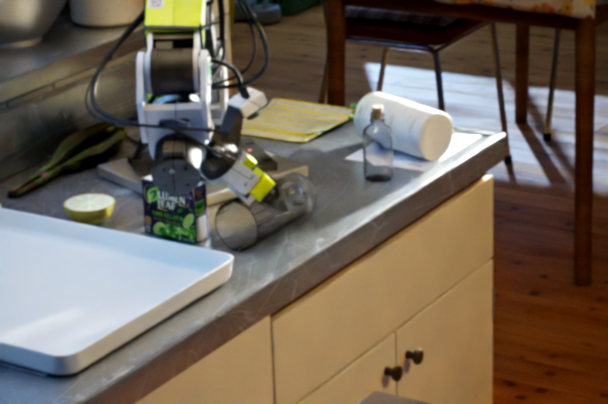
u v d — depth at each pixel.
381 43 4.541
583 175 3.964
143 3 2.705
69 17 2.746
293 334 2.125
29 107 2.443
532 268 4.167
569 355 3.704
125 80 2.622
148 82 2.006
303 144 2.522
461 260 2.502
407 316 2.382
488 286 2.597
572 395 3.526
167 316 1.943
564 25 3.893
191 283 1.968
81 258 2.118
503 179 4.776
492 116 5.323
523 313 3.919
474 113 5.358
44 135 2.480
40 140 2.474
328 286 2.181
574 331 3.819
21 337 1.903
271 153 2.436
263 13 6.472
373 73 5.820
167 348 1.867
